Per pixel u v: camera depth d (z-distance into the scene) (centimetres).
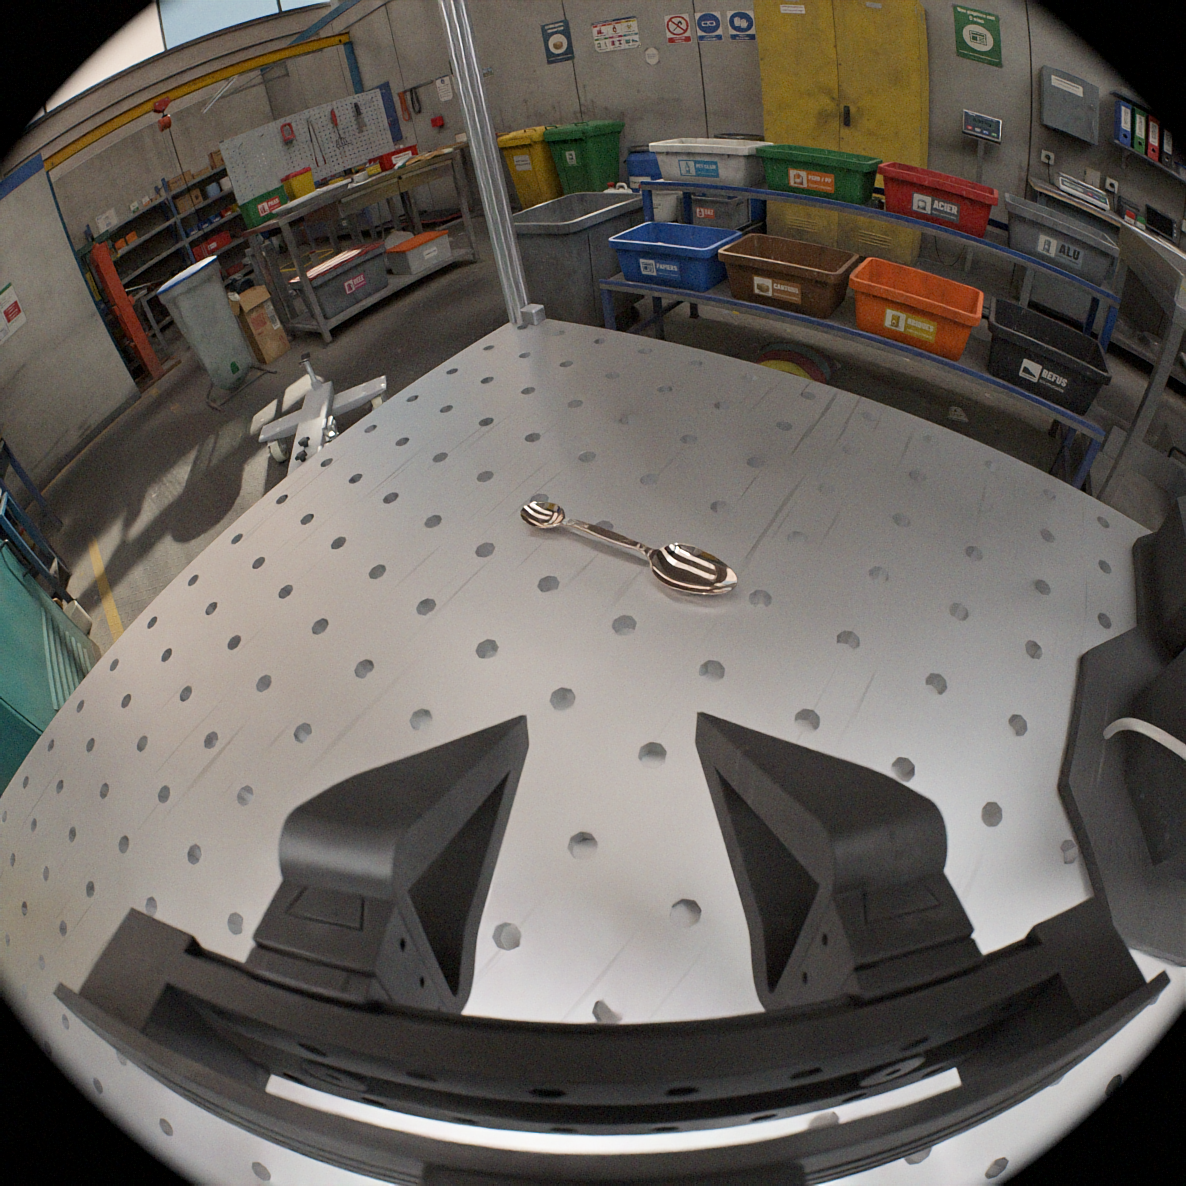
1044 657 22.8
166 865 21.0
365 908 6.1
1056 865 16.0
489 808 11.4
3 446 174.5
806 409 38.6
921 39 148.9
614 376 45.4
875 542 29.5
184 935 5.0
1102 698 19.5
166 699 28.6
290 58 354.6
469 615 30.0
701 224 302.2
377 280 303.5
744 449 36.2
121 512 217.8
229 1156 9.9
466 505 36.0
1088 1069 8.4
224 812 23.2
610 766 23.4
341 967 5.3
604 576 30.5
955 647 24.3
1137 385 184.0
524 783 23.4
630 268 173.1
